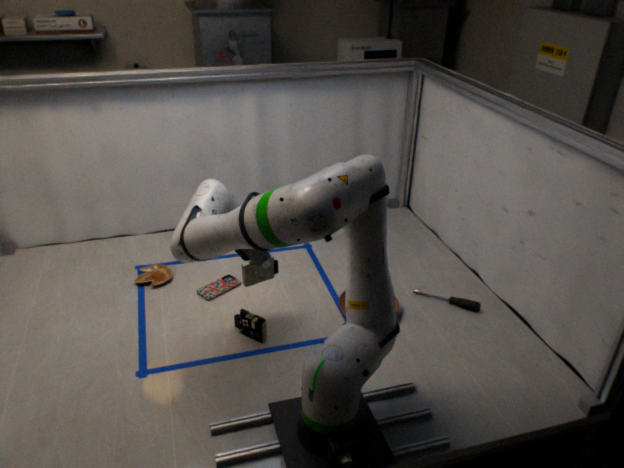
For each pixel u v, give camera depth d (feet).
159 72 6.163
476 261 6.487
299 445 4.151
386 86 7.211
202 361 5.077
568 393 4.786
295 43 9.207
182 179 7.019
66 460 4.102
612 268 4.468
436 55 8.797
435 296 5.991
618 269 4.403
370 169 3.677
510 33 7.903
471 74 8.977
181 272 6.416
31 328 5.466
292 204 3.281
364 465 4.001
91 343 5.279
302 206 3.234
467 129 6.276
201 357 5.126
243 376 4.913
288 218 3.317
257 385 4.817
